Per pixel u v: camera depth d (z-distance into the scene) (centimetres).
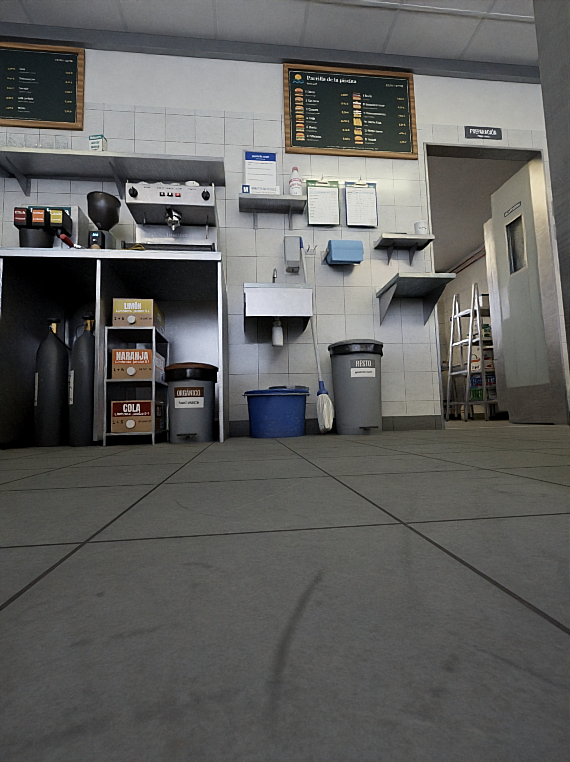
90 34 243.9
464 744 11.9
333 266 251.9
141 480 66.9
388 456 94.8
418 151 267.1
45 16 237.1
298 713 13.3
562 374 262.3
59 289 212.2
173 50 250.2
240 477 67.3
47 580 25.2
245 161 251.6
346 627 18.6
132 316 175.3
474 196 447.1
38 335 191.5
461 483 55.8
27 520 41.1
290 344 243.6
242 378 238.1
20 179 228.4
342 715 13.1
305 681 14.9
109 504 48.0
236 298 242.6
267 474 70.0
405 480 59.6
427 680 14.7
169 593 22.8
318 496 49.4
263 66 260.5
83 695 14.4
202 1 231.0
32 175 235.6
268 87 259.4
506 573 24.3
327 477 64.6
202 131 250.9
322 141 258.3
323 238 253.0
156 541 32.7
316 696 14.1
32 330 186.1
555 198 47.1
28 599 22.5
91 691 14.6
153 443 169.1
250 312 204.0
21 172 233.0
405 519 37.5
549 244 271.5
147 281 203.7
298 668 15.7
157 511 43.6
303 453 108.8
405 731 12.4
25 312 180.4
